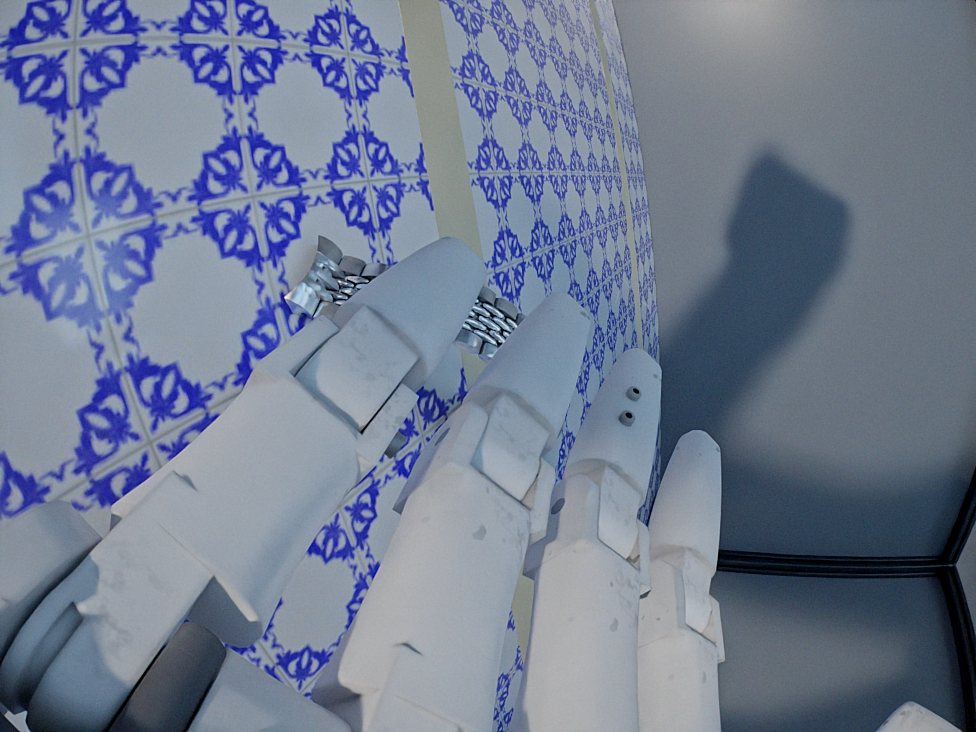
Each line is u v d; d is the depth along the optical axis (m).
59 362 0.068
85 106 0.063
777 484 0.666
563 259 0.310
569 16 0.335
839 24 0.370
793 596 0.633
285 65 0.111
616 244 0.441
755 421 0.651
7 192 0.052
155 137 0.081
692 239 0.603
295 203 0.122
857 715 0.382
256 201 0.110
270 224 0.115
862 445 0.571
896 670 0.411
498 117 0.225
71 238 0.068
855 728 0.365
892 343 0.502
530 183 0.261
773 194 0.523
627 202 0.491
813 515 0.649
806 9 0.385
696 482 0.078
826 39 0.391
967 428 0.460
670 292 0.647
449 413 0.196
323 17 0.119
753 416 0.650
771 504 0.682
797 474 0.643
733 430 0.674
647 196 0.610
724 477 0.709
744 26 0.442
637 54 0.529
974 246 0.381
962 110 0.317
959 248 0.397
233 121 0.100
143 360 0.086
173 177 0.088
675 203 0.594
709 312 0.630
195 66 0.086
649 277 0.606
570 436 0.332
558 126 0.303
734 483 0.704
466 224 0.202
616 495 0.067
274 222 0.117
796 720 0.423
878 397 0.537
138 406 0.085
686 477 0.080
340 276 0.129
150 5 0.068
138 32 0.069
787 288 0.560
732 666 0.551
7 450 0.056
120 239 0.078
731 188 0.549
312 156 0.125
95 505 0.074
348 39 0.130
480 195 0.212
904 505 0.554
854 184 0.458
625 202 0.482
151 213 0.084
